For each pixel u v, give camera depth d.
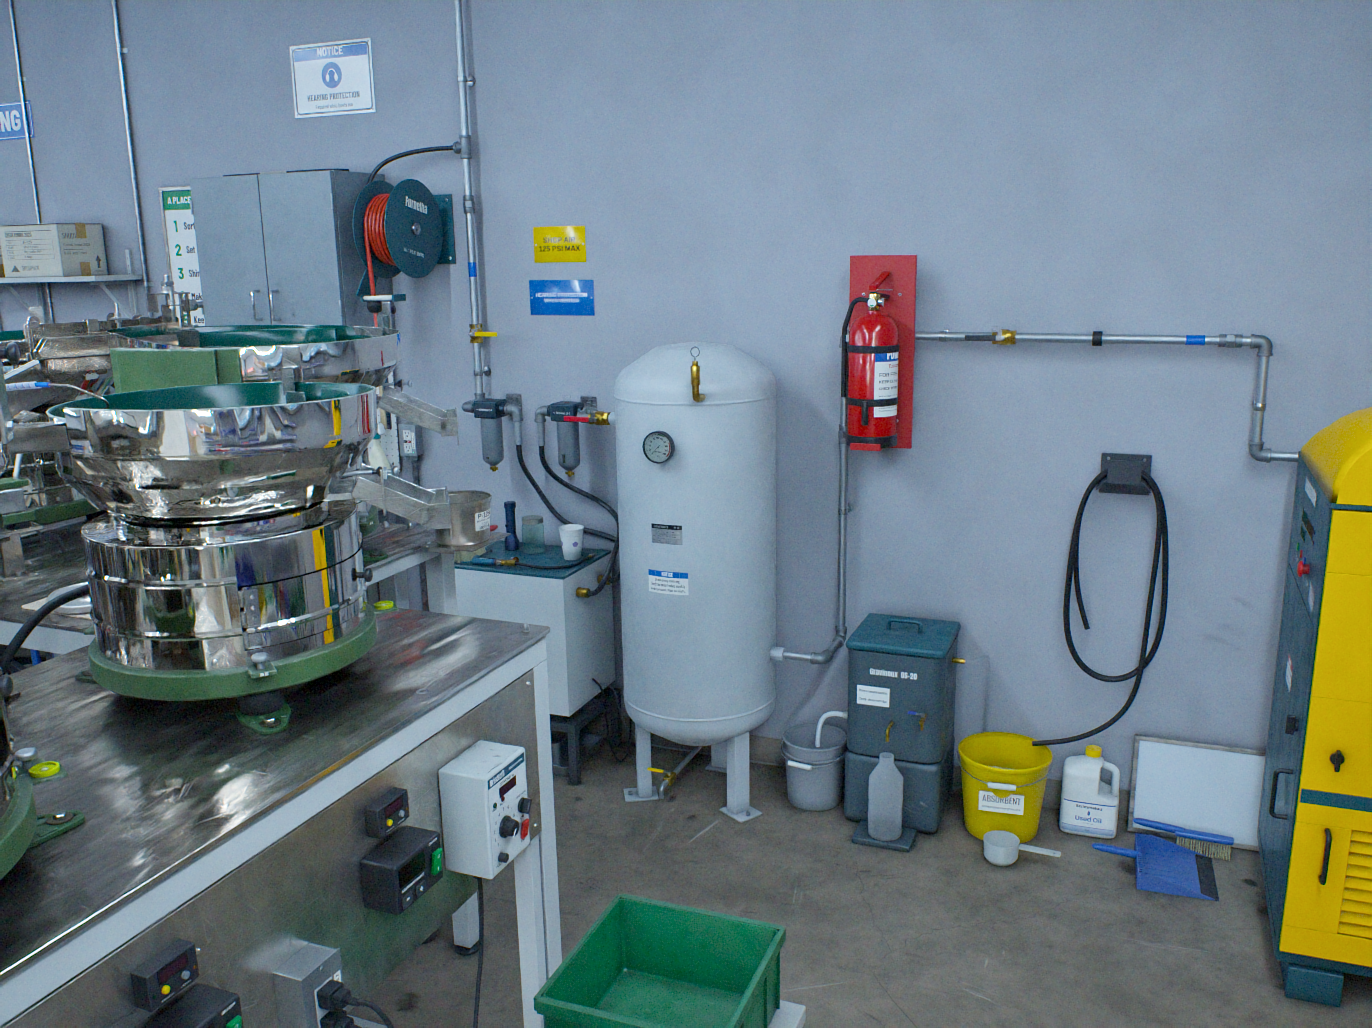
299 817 1.449
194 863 1.288
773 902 3.183
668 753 4.139
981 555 3.590
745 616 3.496
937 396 3.532
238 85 4.253
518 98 3.838
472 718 1.817
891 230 3.473
